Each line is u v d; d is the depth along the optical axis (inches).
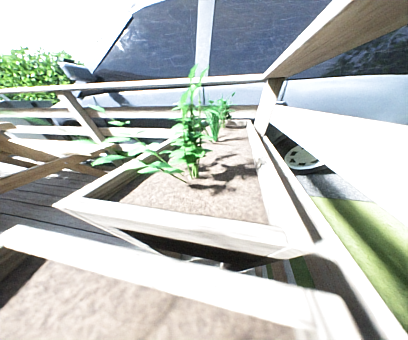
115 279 4.33
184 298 3.78
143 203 7.44
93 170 44.74
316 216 9.22
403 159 4.96
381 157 5.69
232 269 13.58
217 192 8.14
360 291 5.67
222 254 7.49
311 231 9.21
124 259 3.80
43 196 41.58
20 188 45.78
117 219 5.57
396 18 5.50
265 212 6.71
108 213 5.39
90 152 35.44
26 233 4.63
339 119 8.34
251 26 25.77
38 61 108.61
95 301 3.87
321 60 11.50
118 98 39.81
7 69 116.41
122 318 3.51
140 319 3.47
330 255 7.40
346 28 6.21
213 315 3.50
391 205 5.09
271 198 6.32
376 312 5.08
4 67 109.65
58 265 4.65
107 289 4.10
